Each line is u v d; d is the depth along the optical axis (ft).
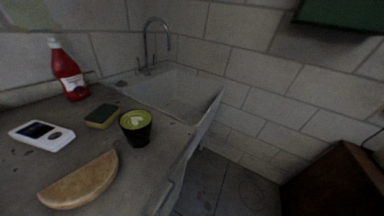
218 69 3.078
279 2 2.025
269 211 3.327
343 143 2.424
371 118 2.177
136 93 2.490
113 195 0.817
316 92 2.378
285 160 3.440
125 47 2.315
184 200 3.275
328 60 2.087
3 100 1.214
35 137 0.978
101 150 1.066
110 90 1.869
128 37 2.293
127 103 1.668
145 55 2.587
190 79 3.423
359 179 1.956
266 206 3.419
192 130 1.432
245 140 3.747
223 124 3.849
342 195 2.099
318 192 2.555
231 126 3.738
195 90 3.507
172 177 1.551
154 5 2.535
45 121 1.223
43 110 1.339
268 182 4.004
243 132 3.642
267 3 2.098
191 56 3.237
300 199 2.928
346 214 1.933
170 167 1.038
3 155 0.907
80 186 0.754
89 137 1.152
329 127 2.558
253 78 2.799
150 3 2.434
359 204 1.828
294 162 3.339
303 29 2.049
